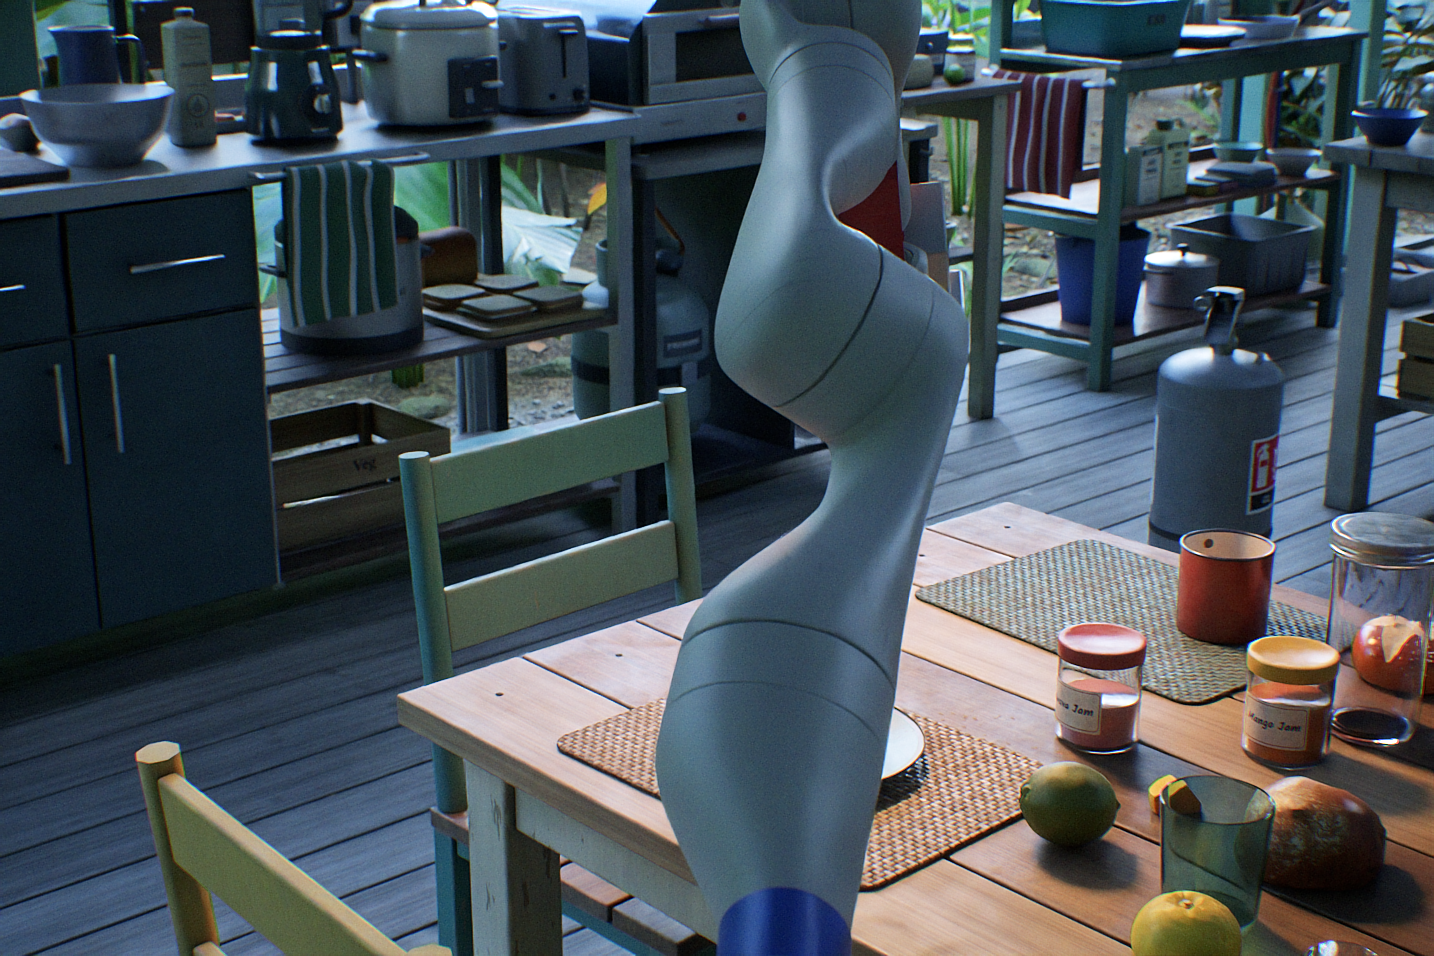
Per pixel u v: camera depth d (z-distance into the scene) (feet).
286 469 12.769
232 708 11.855
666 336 14.684
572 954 9.310
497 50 12.877
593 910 6.815
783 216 3.234
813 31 3.786
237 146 12.257
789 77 3.696
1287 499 15.385
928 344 3.149
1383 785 5.436
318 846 10.283
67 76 12.220
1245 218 20.617
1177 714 5.862
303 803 10.736
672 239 15.119
